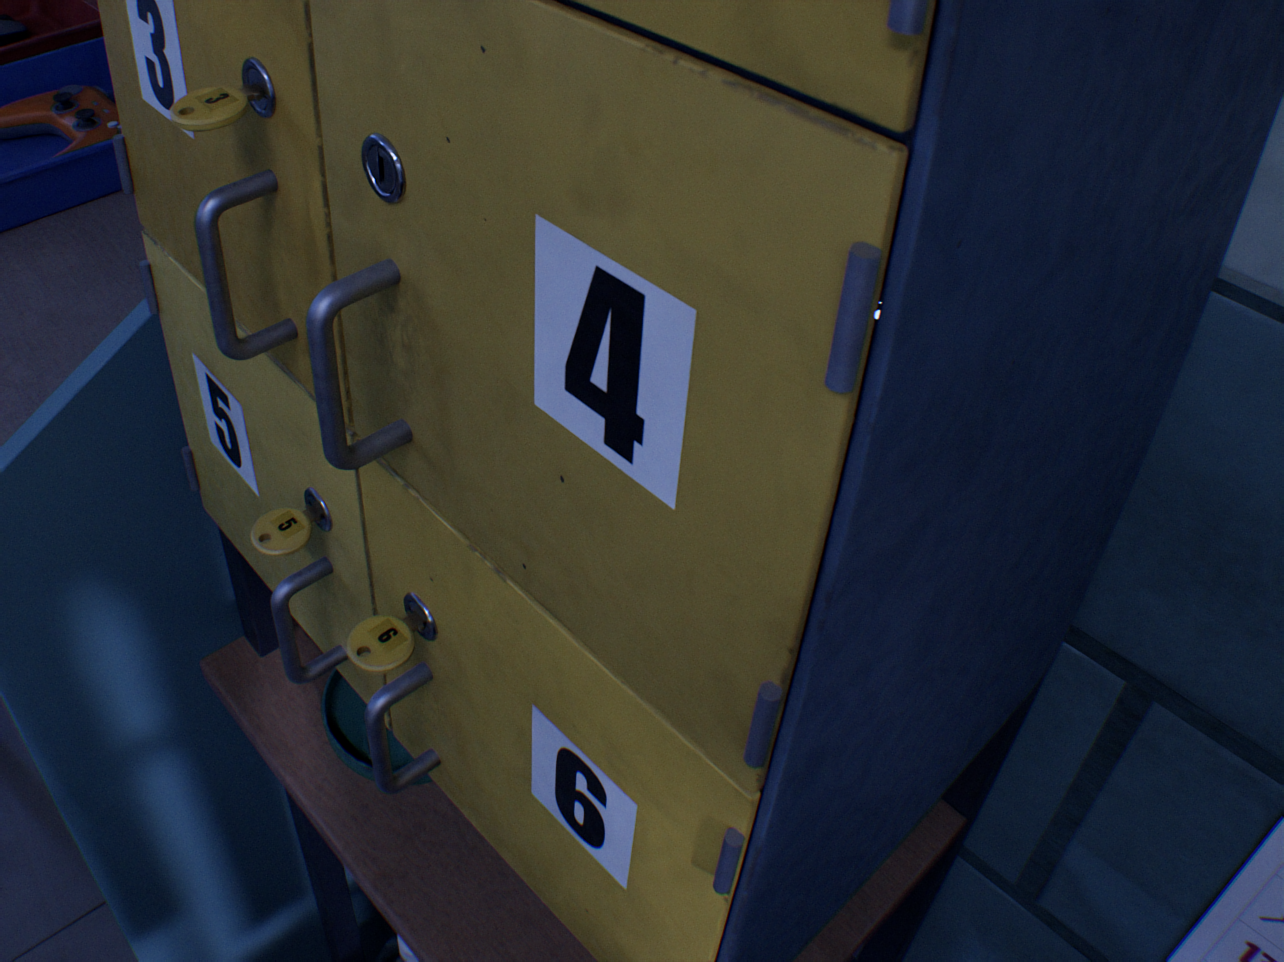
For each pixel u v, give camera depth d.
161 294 0.481
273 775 0.792
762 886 0.286
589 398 0.243
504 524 0.298
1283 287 0.355
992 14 0.155
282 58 0.304
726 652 0.237
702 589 0.235
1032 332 0.231
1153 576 0.434
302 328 0.362
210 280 0.335
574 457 0.257
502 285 0.256
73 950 1.246
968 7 0.149
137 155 0.440
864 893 0.490
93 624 0.617
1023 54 0.168
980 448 0.239
